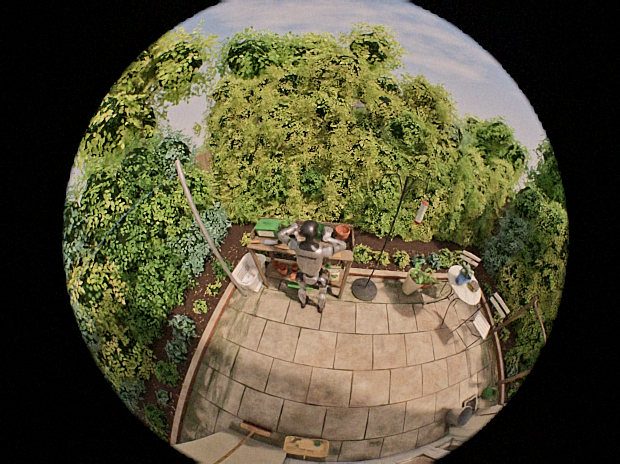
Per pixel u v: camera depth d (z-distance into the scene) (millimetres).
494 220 1964
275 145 2319
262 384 951
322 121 1961
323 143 2343
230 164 2515
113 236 508
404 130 1658
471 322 1164
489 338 791
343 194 2600
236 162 2331
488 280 1596
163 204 1194
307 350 1308
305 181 2488
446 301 1583
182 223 1773
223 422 442
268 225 1493
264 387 926
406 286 1739
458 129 1399
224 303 1626
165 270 1259
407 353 1151
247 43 1395
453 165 1866
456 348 971
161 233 1267
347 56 1203
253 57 1950
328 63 1344
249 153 2361
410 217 2544
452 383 611
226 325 1446
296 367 1147
